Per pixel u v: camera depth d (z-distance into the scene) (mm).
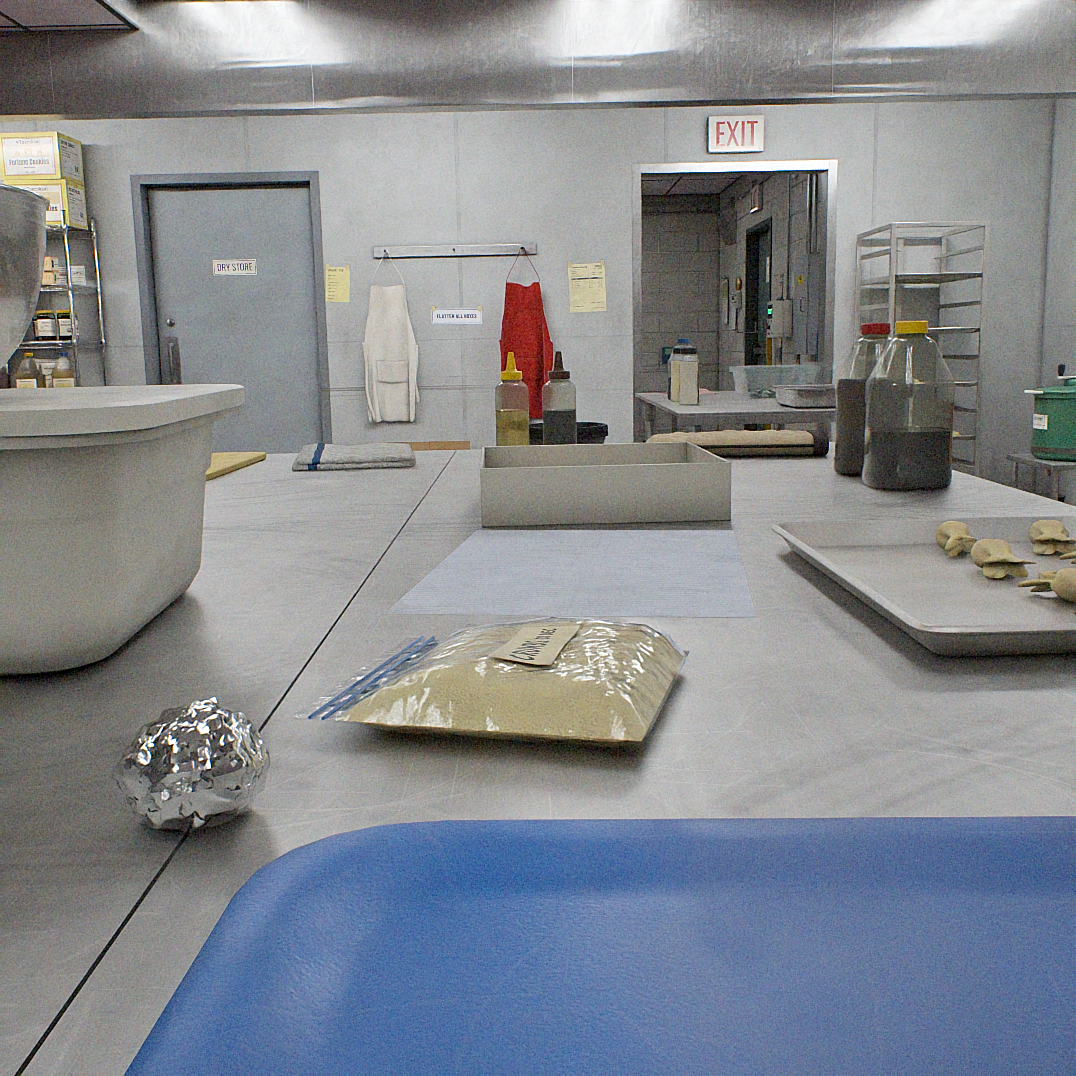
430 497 1643
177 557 935
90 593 753
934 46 5346
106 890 461
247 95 5377
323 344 6846
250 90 5373
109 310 6815
